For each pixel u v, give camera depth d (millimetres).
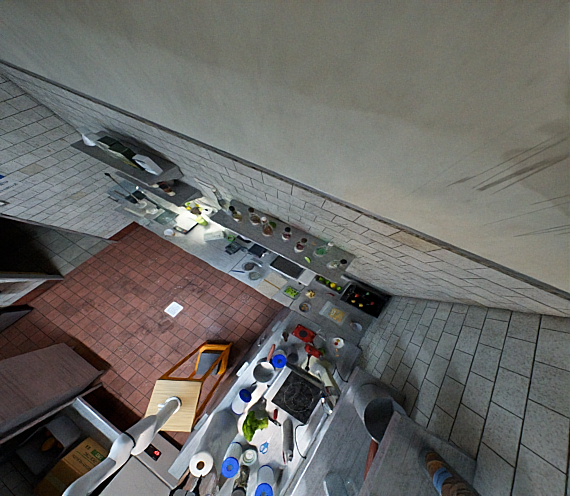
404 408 732
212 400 1483
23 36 582
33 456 1357
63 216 1824
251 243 1626
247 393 1134
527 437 448
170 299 2202
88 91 720
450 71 207
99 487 1473
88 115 1000
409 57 212
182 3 276
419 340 901
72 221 1917
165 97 511
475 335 709
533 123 212
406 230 534
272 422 1089
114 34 394
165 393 1188
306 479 646
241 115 431
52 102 1111
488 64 189
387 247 691
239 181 812
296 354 1196
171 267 2379
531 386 501
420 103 246
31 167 1433
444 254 547
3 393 1269
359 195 489
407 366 857
